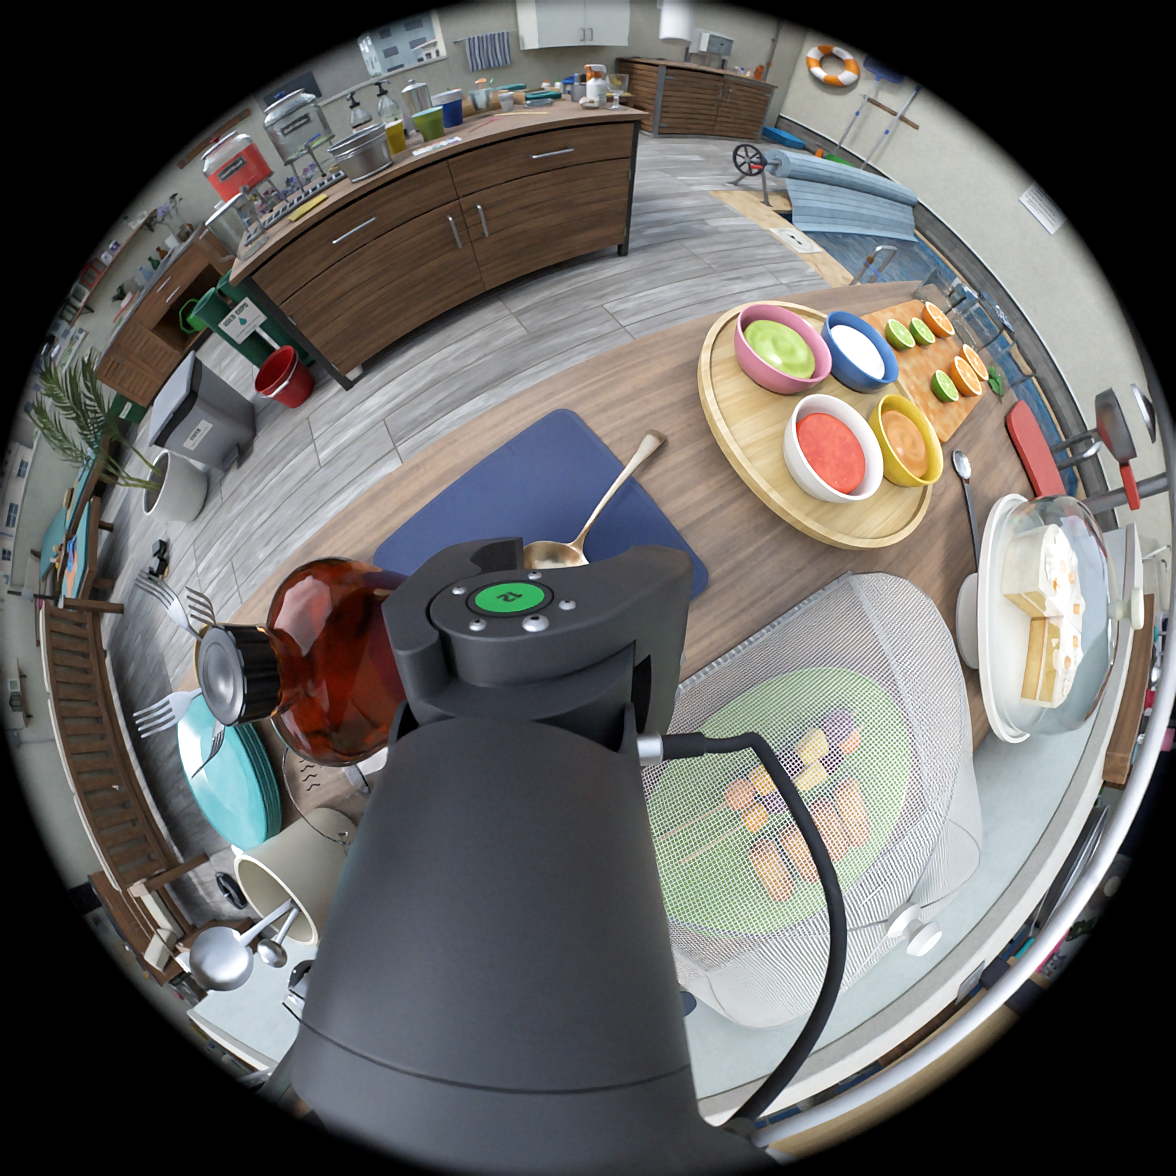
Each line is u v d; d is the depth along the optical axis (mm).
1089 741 106
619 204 885
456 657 85
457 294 1023
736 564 296
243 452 1129
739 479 302
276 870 155
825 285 1211
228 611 1068
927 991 77
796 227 1372
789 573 296
